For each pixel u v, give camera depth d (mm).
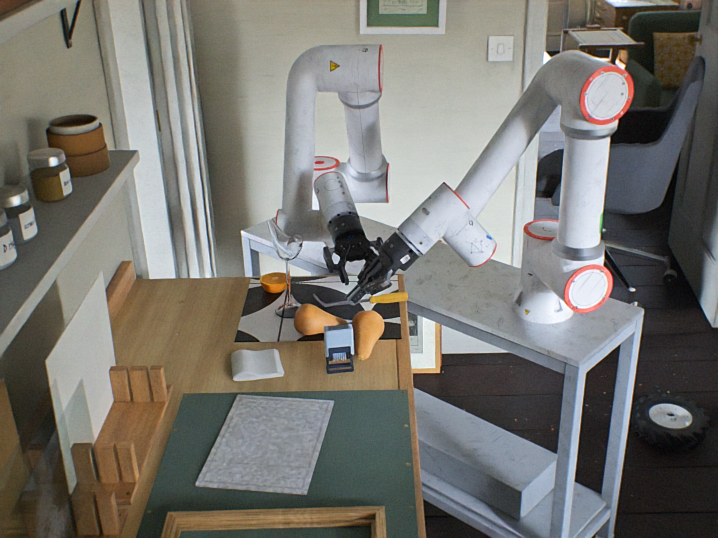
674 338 3547
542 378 3309
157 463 1488
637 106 5098
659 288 3938
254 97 3040
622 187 3455
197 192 3104
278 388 1684
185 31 2857
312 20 2922
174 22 2839
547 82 1805
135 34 2813
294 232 2103
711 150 3660
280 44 2958
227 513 1335
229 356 1793
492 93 3032
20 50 1524
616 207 3497
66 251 1254
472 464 2367
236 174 3168
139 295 2045
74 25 1741
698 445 2902
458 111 3061
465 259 1863
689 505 2666
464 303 2163
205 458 1491
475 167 1905
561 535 2137
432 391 3248
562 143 5818
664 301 3828
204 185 3098
